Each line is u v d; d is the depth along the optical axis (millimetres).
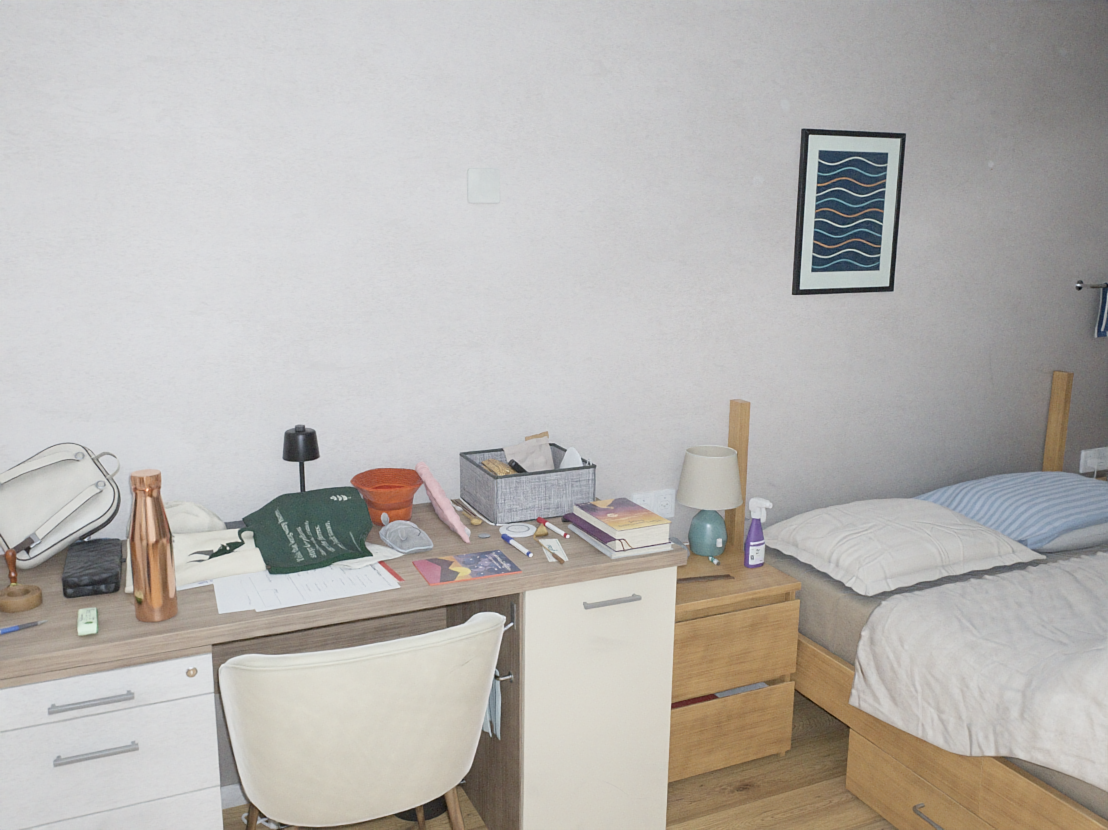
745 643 2745
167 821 1972
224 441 2470
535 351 2780
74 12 2160
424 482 2650
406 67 2481
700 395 3042
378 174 2503
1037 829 2155
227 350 2431
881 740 2580
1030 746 2045
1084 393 3781
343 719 1787
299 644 2584
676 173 2860
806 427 3242
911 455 3463
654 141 2810
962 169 3310
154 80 2251
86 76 2193
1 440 2260
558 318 2790
